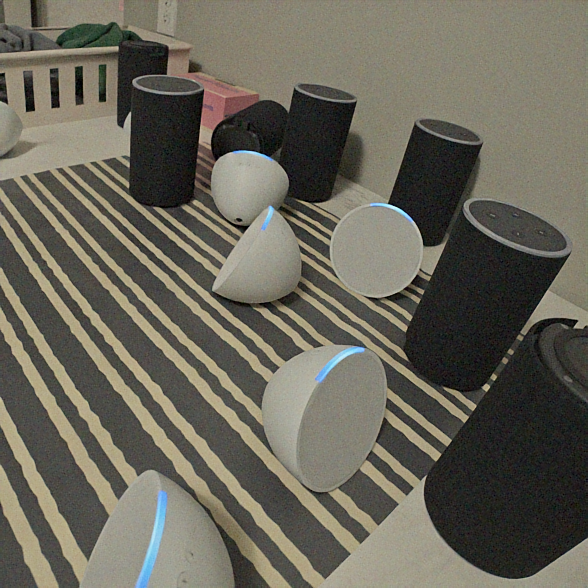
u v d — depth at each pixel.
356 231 0.486
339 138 0.607
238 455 0.316
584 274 0.517
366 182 0.735
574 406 0.193
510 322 0.338
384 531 0.280
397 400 0.373
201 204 0.613
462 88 0.569
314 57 0.738
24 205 0.561
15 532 0.251
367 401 0.308
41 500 0.271
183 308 0.439
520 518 0.229
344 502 0.294
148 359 0.380
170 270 0.484
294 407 0.269
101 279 0.460
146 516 0.200
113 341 0.393
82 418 0.324
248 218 0.547
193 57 0.978
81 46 0.861
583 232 0.506
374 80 0.667
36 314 0.407
